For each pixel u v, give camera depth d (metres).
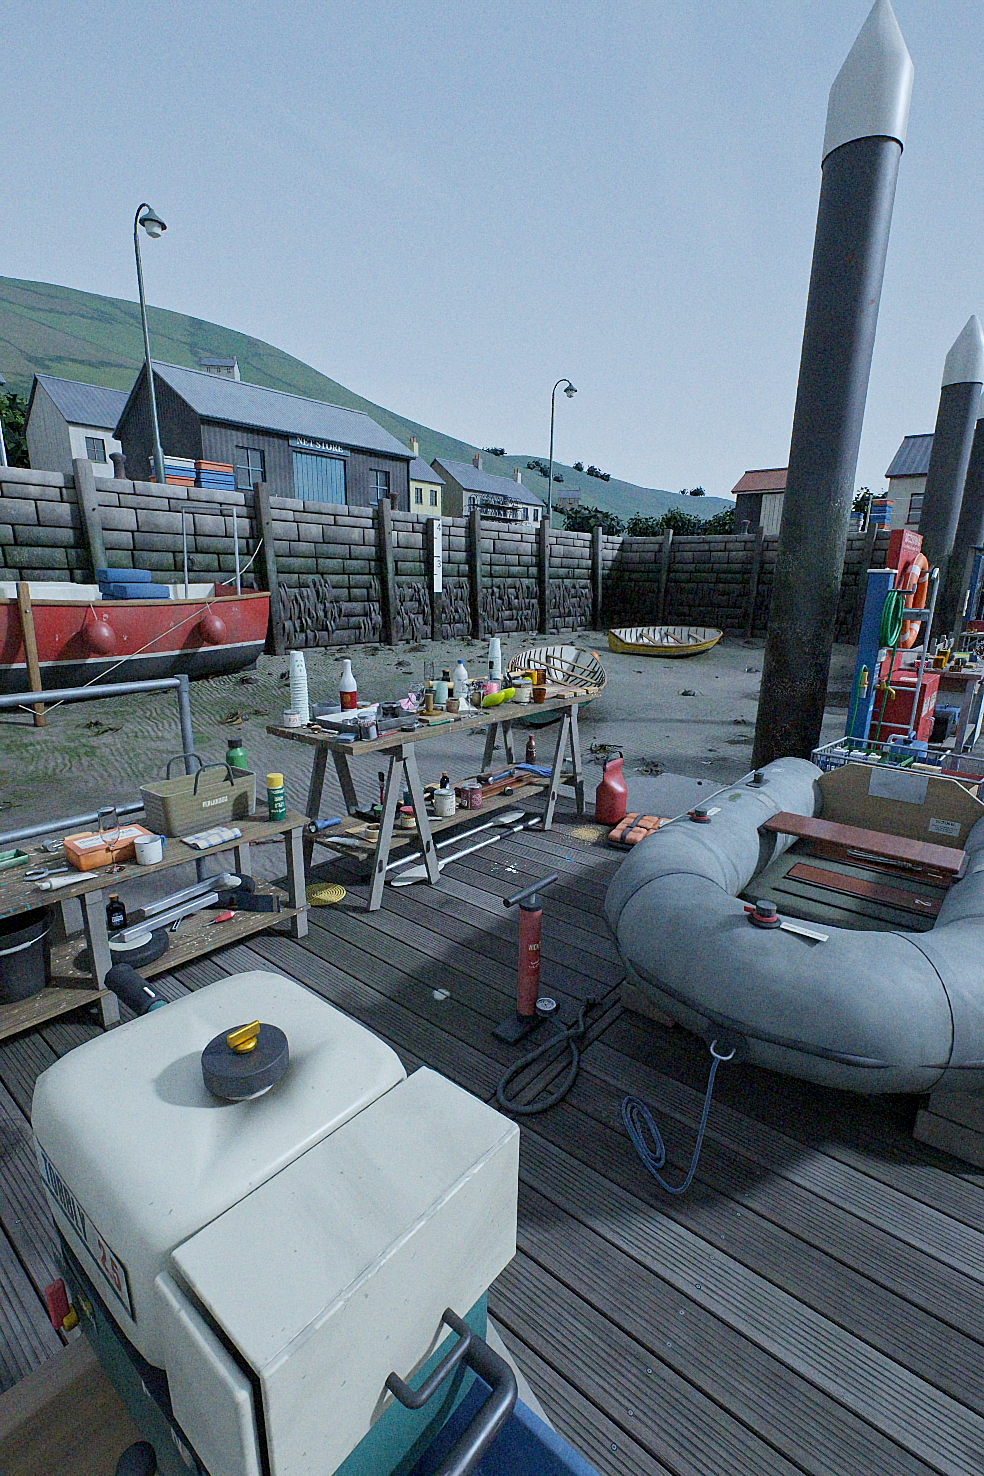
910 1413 1.232
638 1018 2.346
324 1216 0.414
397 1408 0.440
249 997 0.621
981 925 1.706
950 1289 1.453
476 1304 0.501
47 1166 0.507
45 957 2.206
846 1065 1.430
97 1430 0.606
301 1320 0.355
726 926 1.601
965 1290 1.451
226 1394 0.336
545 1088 2.019
